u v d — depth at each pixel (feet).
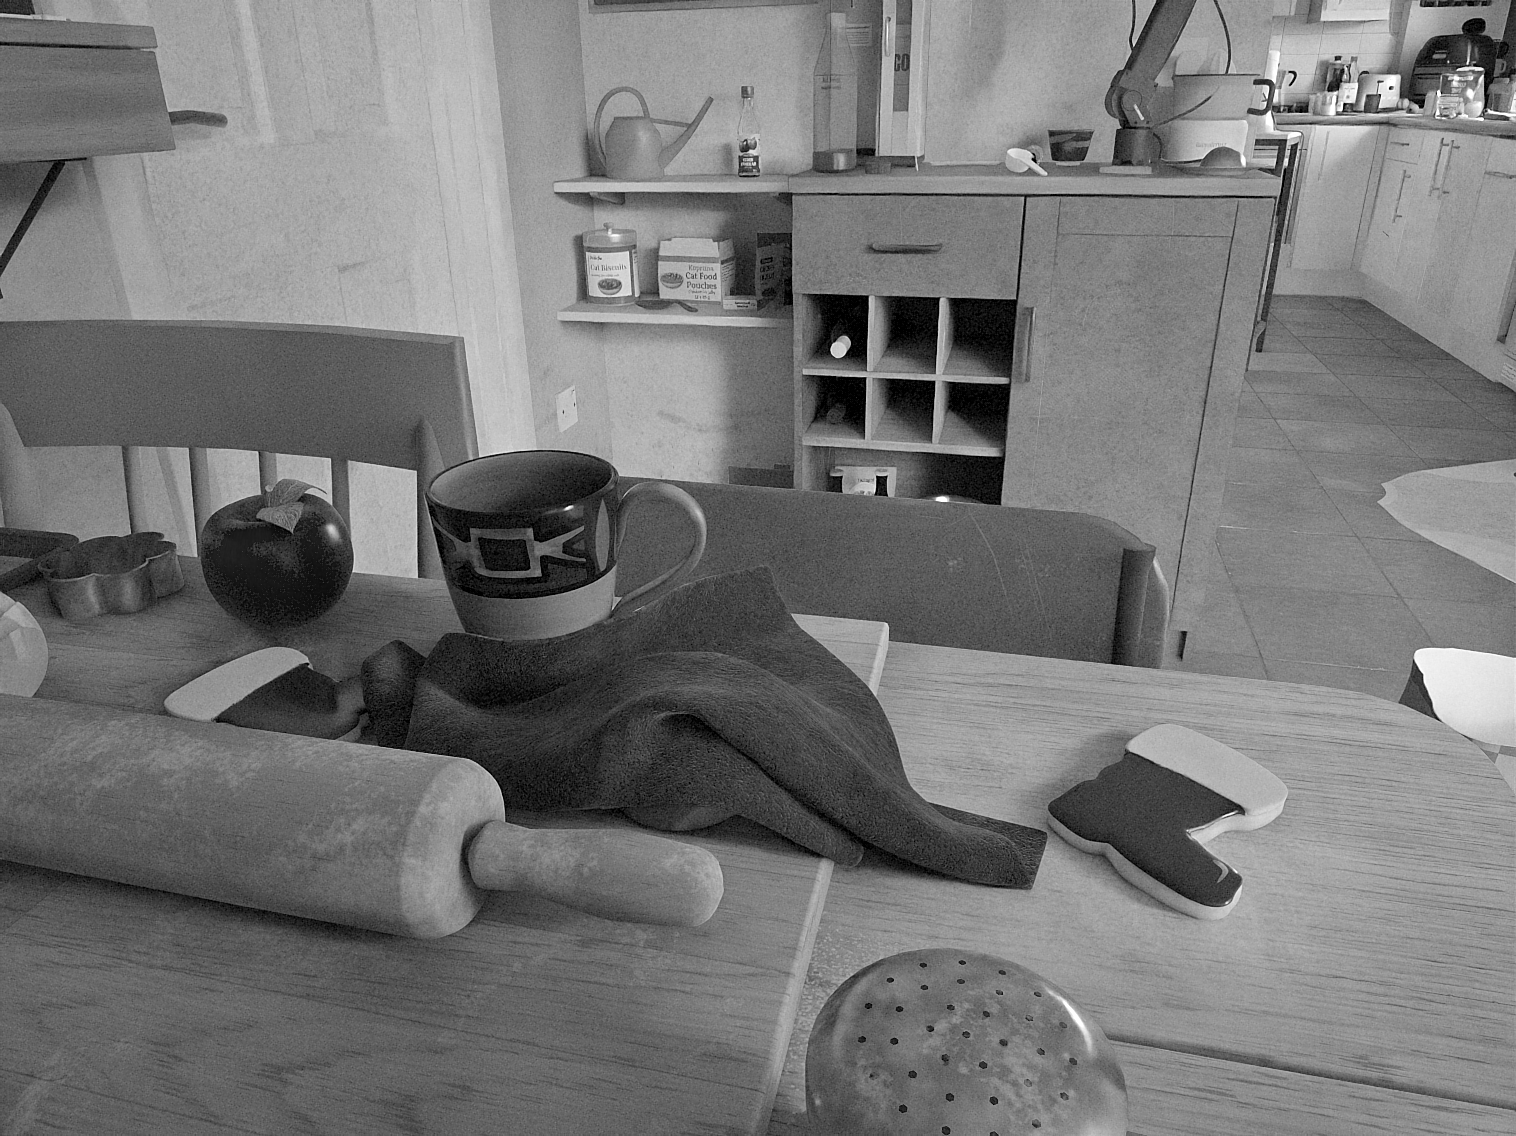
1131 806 1.378
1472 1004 1.103
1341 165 17.151
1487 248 12.791
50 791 1.141
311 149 5.011
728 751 1.229
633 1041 1.013
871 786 1.268
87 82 2.781
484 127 5.986
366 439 2.311
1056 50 6.528
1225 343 5.696
